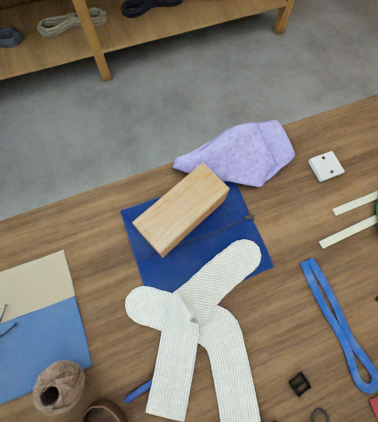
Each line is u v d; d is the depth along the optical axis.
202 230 0.630
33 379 0.522
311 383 0.539
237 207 0.651
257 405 0.519
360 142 0.725
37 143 1.587
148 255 0.607
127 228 0.624
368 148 0.720
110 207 0.641
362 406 0.529
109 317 0.564
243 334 0.563
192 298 0.574
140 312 0.565
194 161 0.641
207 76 1.793
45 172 1.529
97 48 1.525
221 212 0.646
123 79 1.760
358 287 0.602
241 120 1.689
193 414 0.515
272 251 0.622
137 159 1.576
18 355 0.535
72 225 0.624
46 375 0.467
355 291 0.599
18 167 1.533
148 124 1.655
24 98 1.686
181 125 1.661
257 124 0.727
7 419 0.502
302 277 0.605
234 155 0.654
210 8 1.691
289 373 0.543
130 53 1.834
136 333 0.556
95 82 1.745
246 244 0.619
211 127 1.665
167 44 1.872
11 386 0.517
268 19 1.987
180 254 0.610
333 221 0.650
